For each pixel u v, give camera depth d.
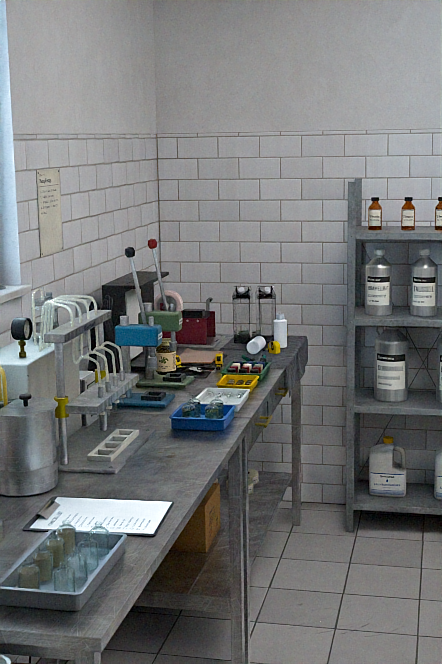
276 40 4.693
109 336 3.761
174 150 4.890
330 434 4.991
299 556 4.428
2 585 2.016
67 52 3.717
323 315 4.887
